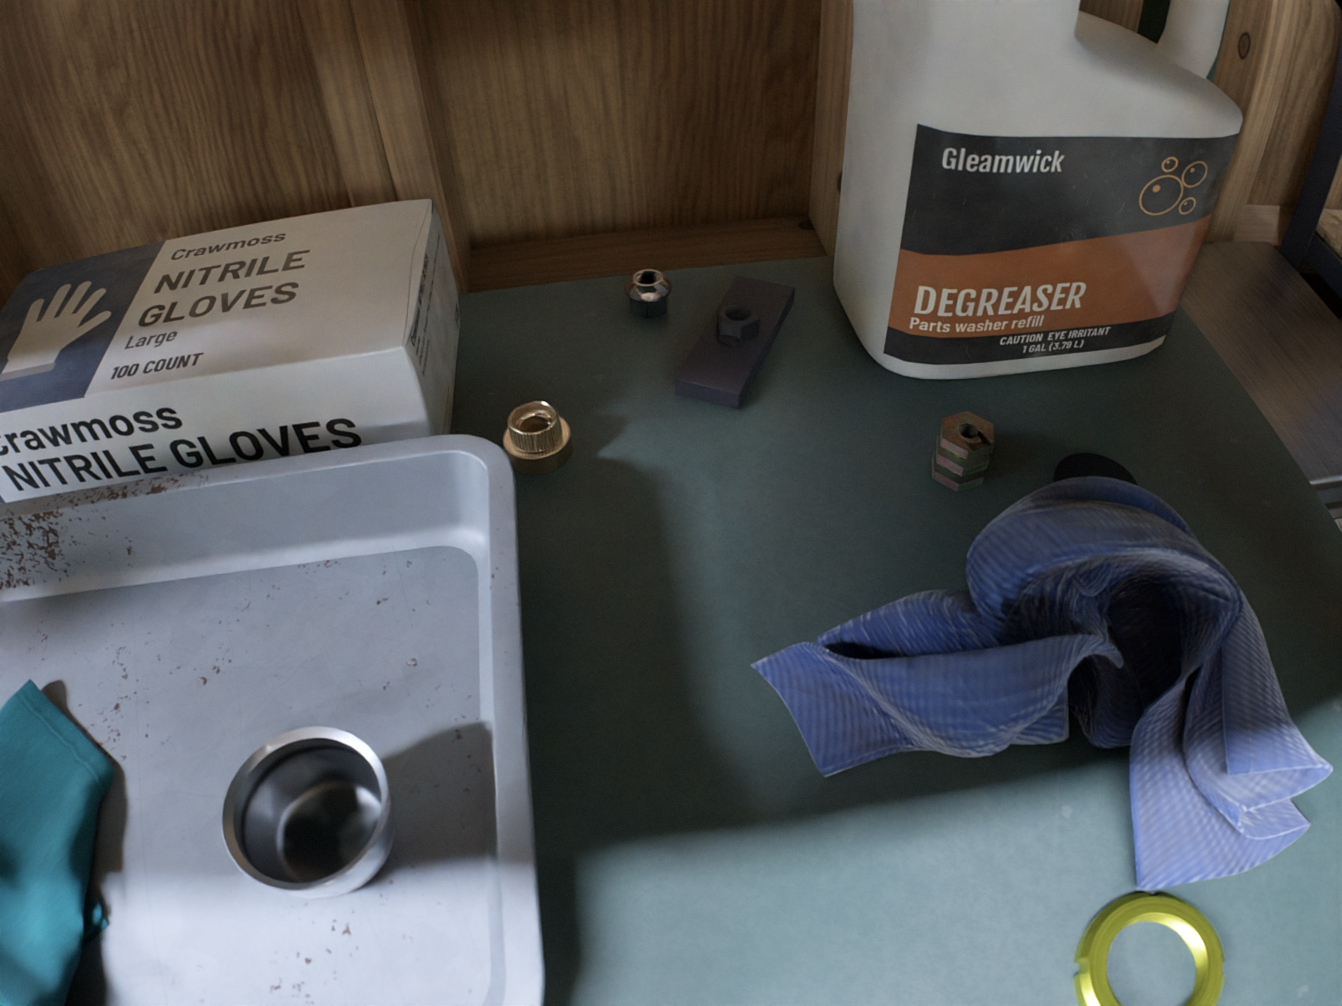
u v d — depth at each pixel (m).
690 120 0.762
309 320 0.359
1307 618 0.324
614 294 0.478
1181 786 0.266
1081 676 0.306
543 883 0.276
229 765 0.301
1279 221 0.854
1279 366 0.637
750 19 0.695
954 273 0.363
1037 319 0.386
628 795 0.295
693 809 0.291
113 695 0.320
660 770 0.301
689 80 0.733
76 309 0.381
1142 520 0.259
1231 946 0.243
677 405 0.419
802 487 0.382
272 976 0.251
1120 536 0.252
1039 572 0.256
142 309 0.375
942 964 0.252
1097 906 0.259
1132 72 0.301
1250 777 0.265
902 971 0.252
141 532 0.346
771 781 0.296
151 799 0.291
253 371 0.340
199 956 0.254
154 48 0.630
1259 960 0.238
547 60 0.703
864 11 0.335
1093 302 0.382
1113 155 0.323
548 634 0.339
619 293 0.479
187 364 0.345
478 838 0.283
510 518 0.318
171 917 0.262
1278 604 0.330
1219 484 0.374
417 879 0.274
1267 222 0.851
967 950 0.254
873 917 0.264
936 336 0.389
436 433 0.382
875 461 0.391
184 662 0.330
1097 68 0.294
